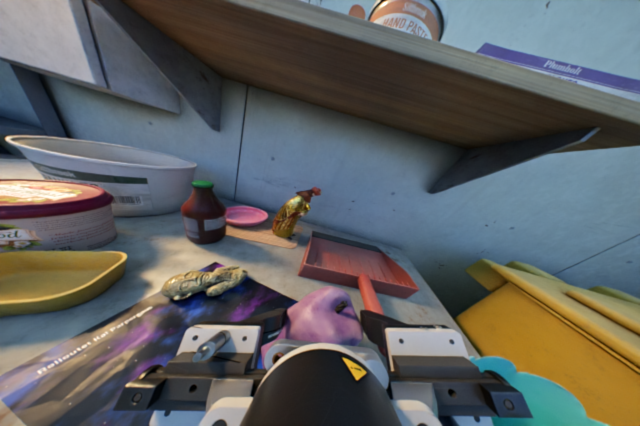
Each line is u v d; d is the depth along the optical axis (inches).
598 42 10.08
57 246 7.20
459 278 22.20
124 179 10.03
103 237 8.61
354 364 2.13
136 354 5.25
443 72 6.32
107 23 9.87
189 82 11.81
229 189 19.92
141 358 5.19
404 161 15.34
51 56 10.05
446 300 25.00
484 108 7.79
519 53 7.09
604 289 14.79
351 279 10.68
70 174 8.92
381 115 12.11
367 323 4.87
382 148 15.02
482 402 2.46
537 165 13.96
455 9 10.20
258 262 11.03
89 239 8.02
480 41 10.75
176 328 6.20
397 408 2.05
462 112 8.66
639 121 6.03
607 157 12.99
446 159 14.73
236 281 8.34
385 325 3.51
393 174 16.12
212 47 9.43
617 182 13.78
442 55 5.87
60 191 7.31
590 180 13.98
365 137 14.74
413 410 2.03
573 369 7.65
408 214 18.20
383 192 17.26
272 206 20.34
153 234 10.79
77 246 7.76
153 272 8.18
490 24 10.32
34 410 3.88
